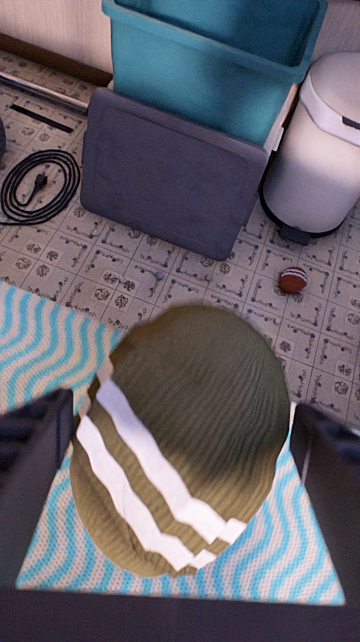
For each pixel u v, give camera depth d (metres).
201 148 1.184
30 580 0.248
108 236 1.377
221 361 0.142
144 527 0.141
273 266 1.426
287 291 1.364
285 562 0.273
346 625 0.066
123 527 0.142
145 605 0.067
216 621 0.065
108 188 1.338
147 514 0.141
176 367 0.146
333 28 1.288
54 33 1.574
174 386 0.145
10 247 1.304
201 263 1.386
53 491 0.270
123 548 0.144
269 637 0.064
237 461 0.141
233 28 1.253
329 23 1.281
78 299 1.263
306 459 0.145
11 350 0.305
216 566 0.266
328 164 1.254
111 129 1.216
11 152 1.466
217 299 1.336
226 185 1.233
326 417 0.150
